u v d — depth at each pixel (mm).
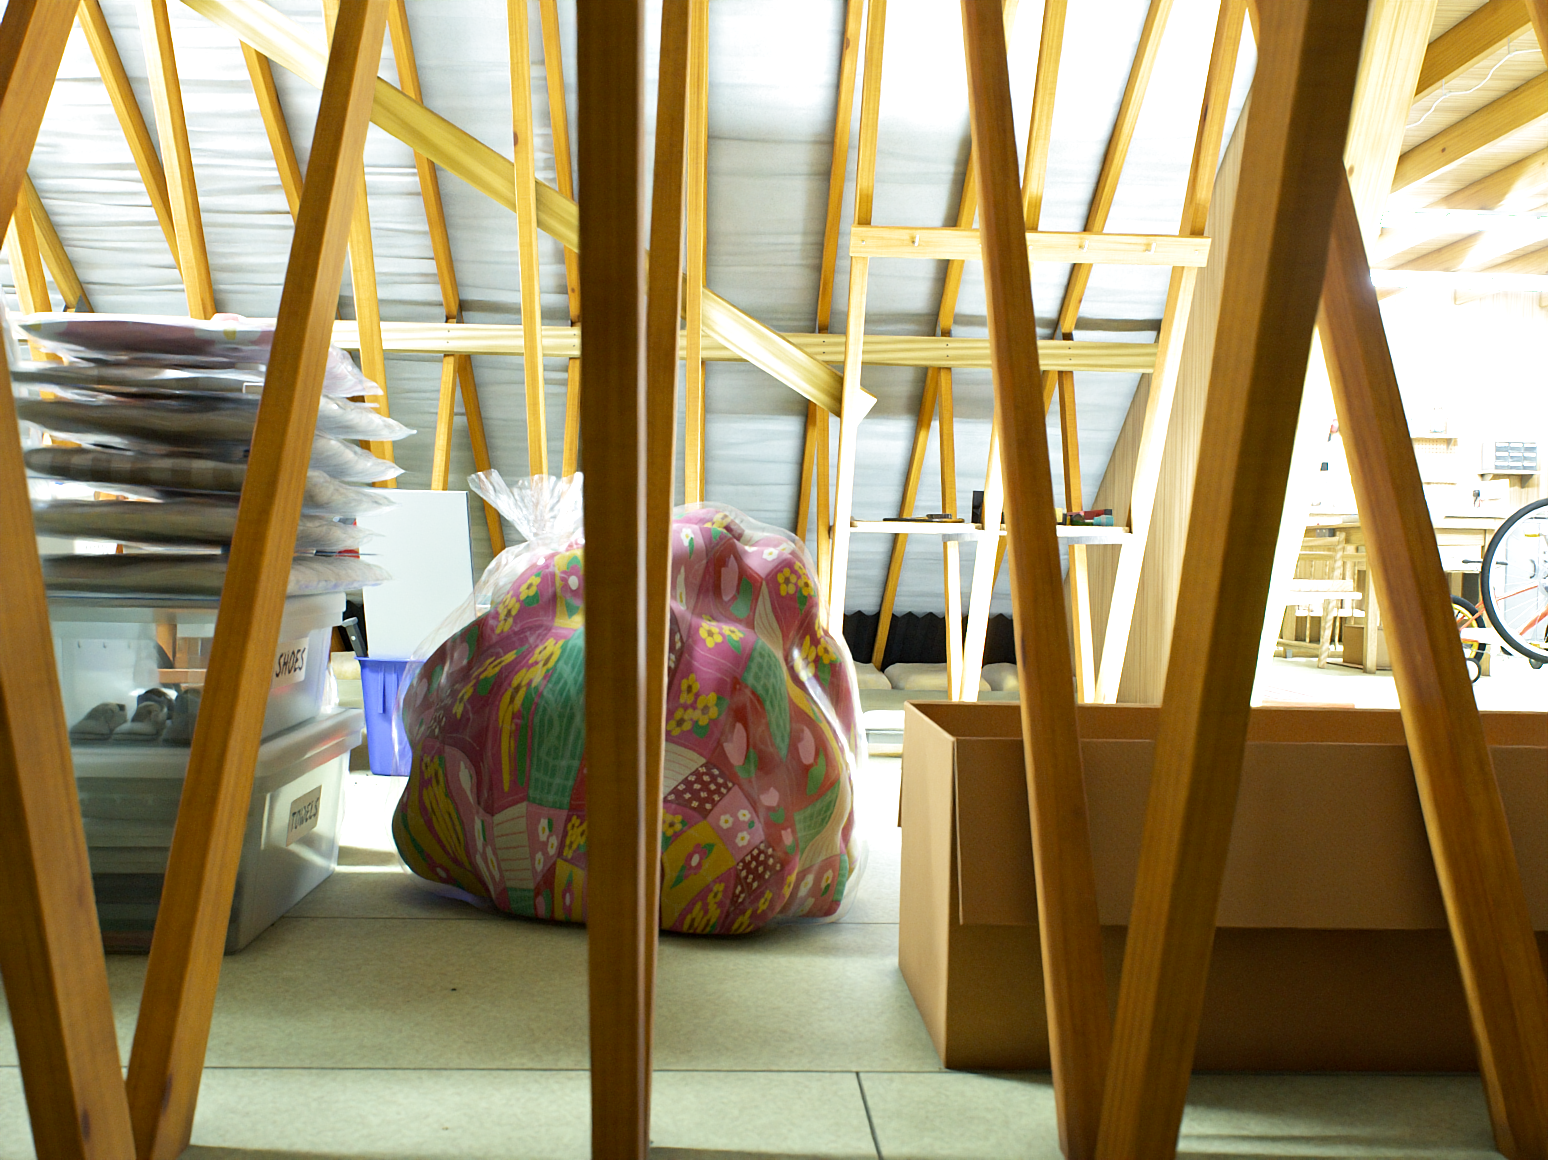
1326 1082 1488
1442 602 1489
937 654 6607
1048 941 1363
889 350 4715
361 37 1794
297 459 1558
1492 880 1353
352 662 5743
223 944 1352
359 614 6278
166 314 4795
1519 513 5935
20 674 945
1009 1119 1372
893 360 4703
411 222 4474
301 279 1614
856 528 3897
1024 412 1576
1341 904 1457
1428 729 1465
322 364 1649
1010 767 1486
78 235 4508
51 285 4683
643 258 885
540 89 4075
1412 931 1520
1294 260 849
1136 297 4757
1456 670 1454
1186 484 4565
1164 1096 1068
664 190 1699
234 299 4739
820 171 4321
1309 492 3852
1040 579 1480
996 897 1443
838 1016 1667
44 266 4615
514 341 4662
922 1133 1334
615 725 944
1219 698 951
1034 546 1498
